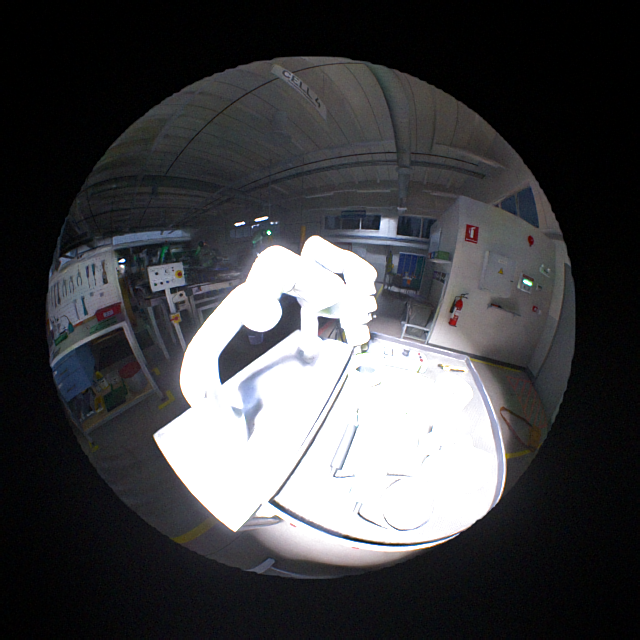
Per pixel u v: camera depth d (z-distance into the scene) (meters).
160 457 0.602
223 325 0.344
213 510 0.159
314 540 0.334
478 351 1.768
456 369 0.422
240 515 0.167
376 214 7.078
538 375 0.822
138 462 0.462
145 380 0.982
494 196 2.035
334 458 0.212
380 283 8.183
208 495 0.191
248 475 0.266
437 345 2.117
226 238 13.352
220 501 0.187
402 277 5.171
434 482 0.136
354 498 0.142
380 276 8.056
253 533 0.338
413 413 0.274
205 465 0.262
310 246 0.531
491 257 1.266
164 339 2.036
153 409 0.949
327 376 0.624
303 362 0.704
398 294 5.812
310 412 0.463
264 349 2.049
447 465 0.153
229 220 12.390
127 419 0.731
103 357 1.260
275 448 0.345
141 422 0.782
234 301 0.324
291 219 9.475
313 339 0.700
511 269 1.123
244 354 1.913
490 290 1.395
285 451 0.340
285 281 0.257
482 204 1.140
